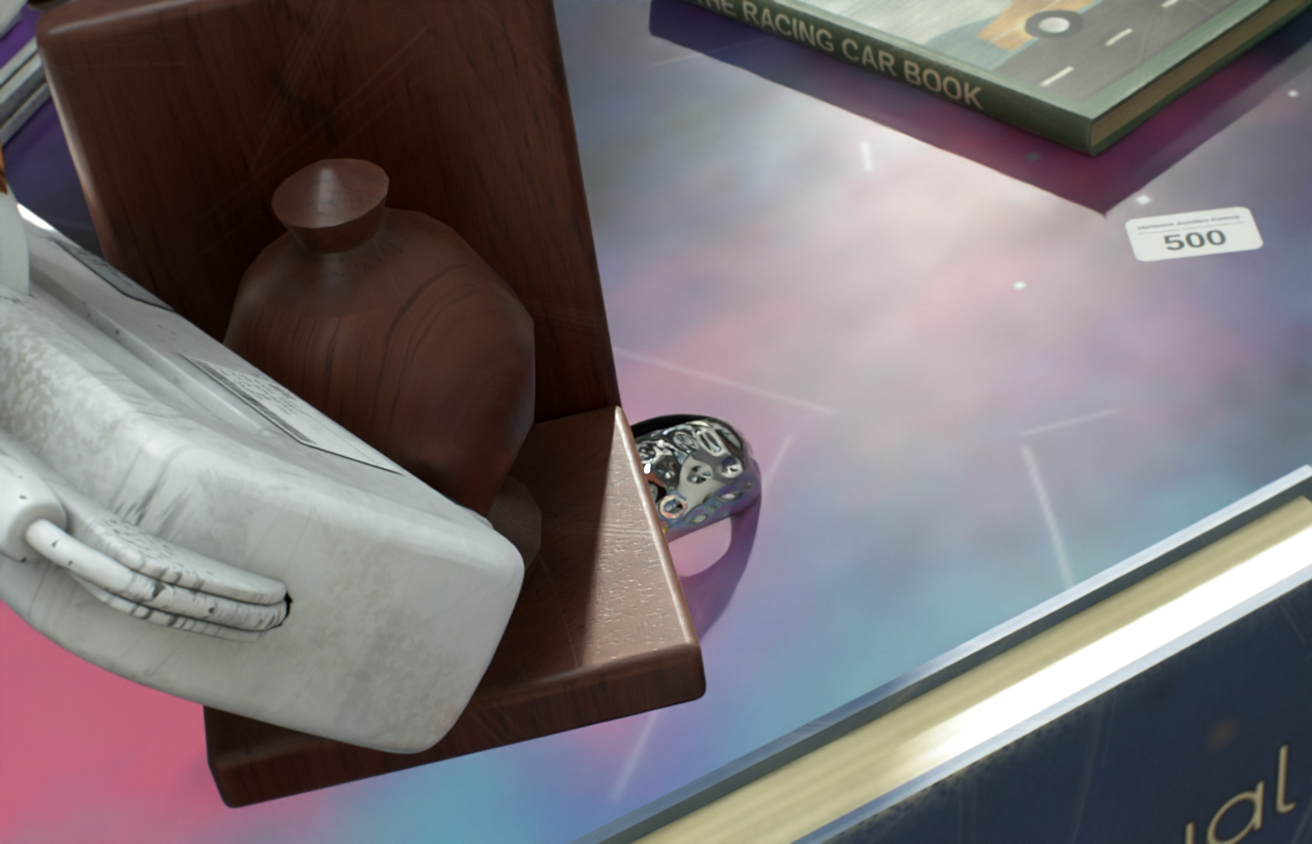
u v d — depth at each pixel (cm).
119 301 38.5
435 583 32.6
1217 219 87.3
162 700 73.5
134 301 39.3
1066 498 75.5
